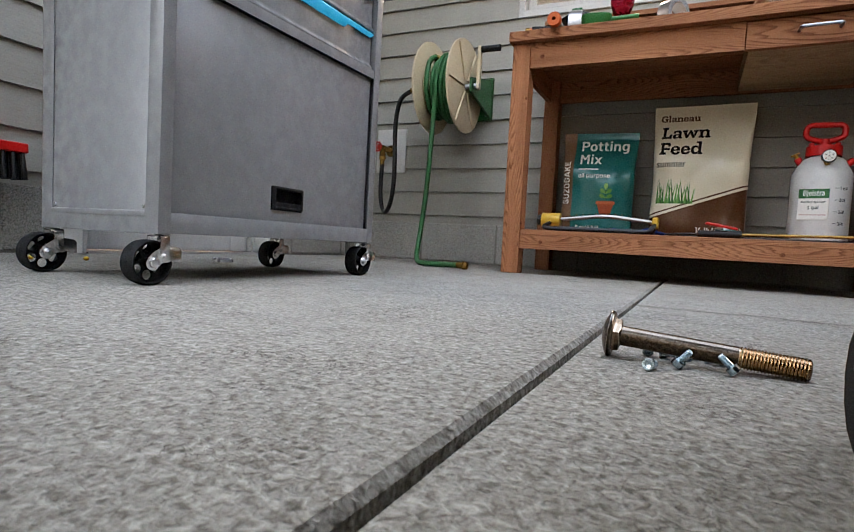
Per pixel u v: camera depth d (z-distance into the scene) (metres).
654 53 1.796
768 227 2.152
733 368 0.434
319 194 1.246
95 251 1.753
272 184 1.111
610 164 2.216
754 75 1.919
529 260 2.561
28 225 1.556
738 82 2.102
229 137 1.004
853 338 0.286
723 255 1.727
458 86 2.343
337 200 1.308
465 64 2.393
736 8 1.667
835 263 1.603
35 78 1.543
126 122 0.906
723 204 2.041
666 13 1.854
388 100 2.852
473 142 2.658
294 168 1.166
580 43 1.896
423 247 2.795
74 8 0.961
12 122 1.498
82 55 0.955
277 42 1.093
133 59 0.894
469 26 2.661
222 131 0.989
